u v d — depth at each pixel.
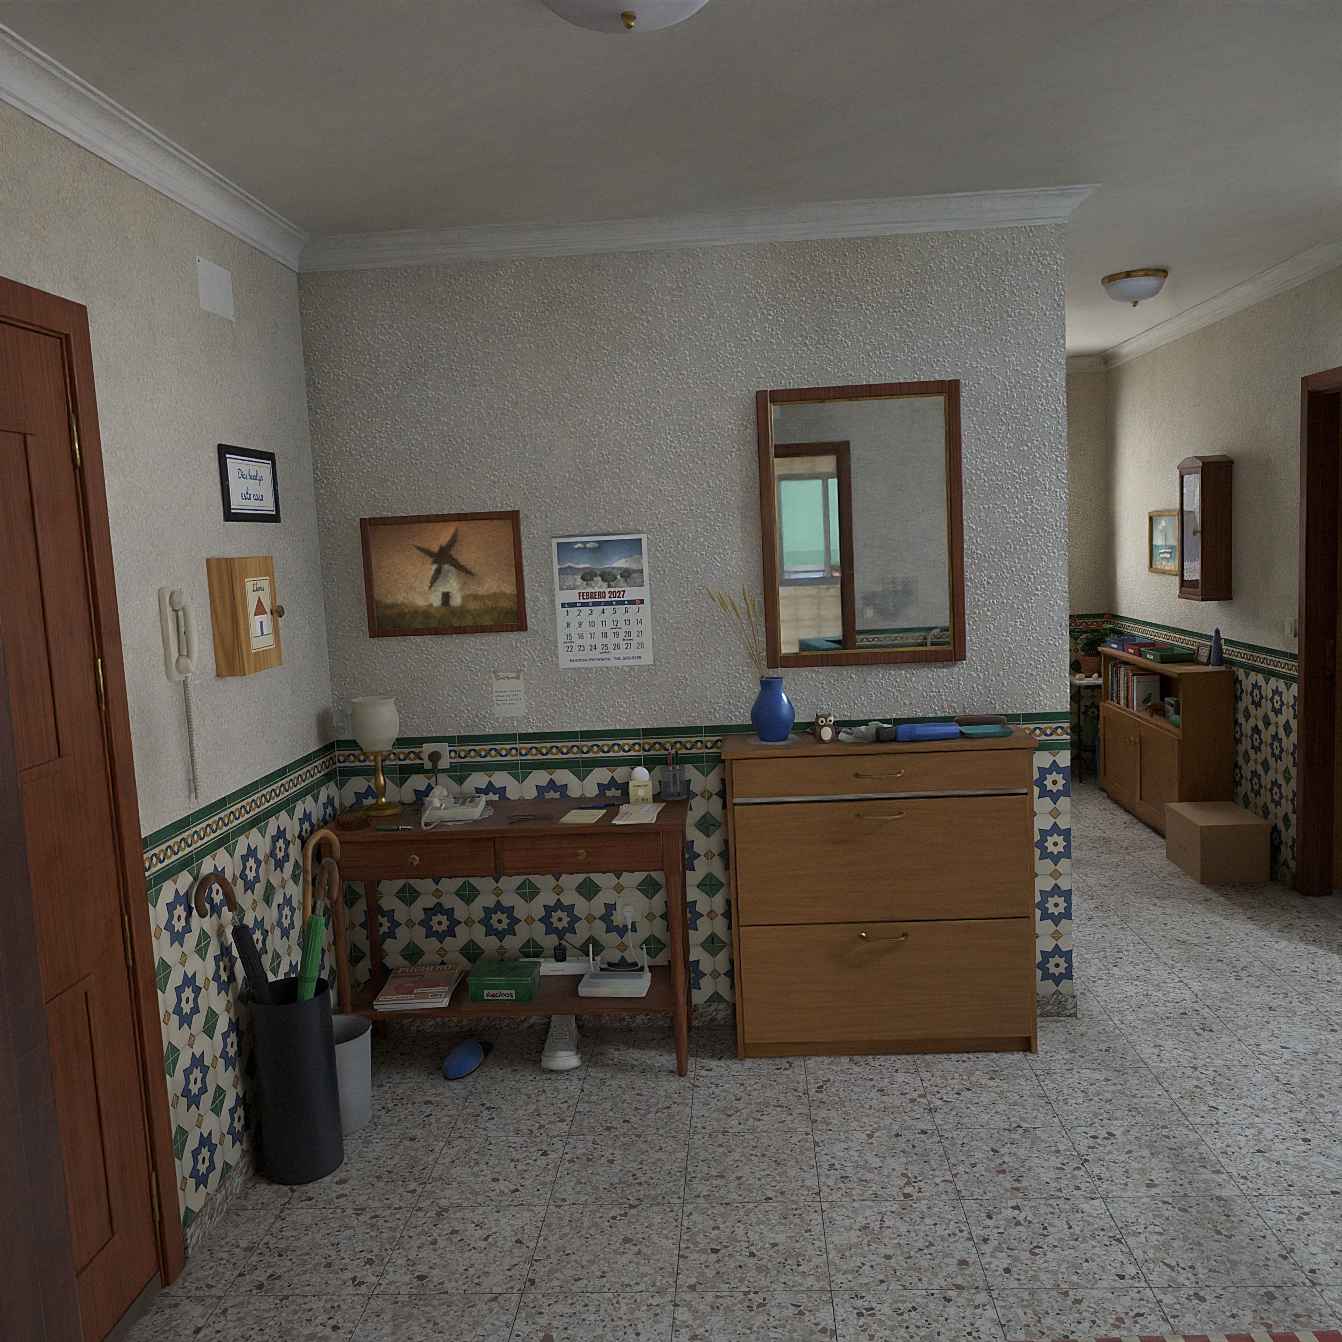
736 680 3.691
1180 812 5.212
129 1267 2.454
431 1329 2.399
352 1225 2.783
